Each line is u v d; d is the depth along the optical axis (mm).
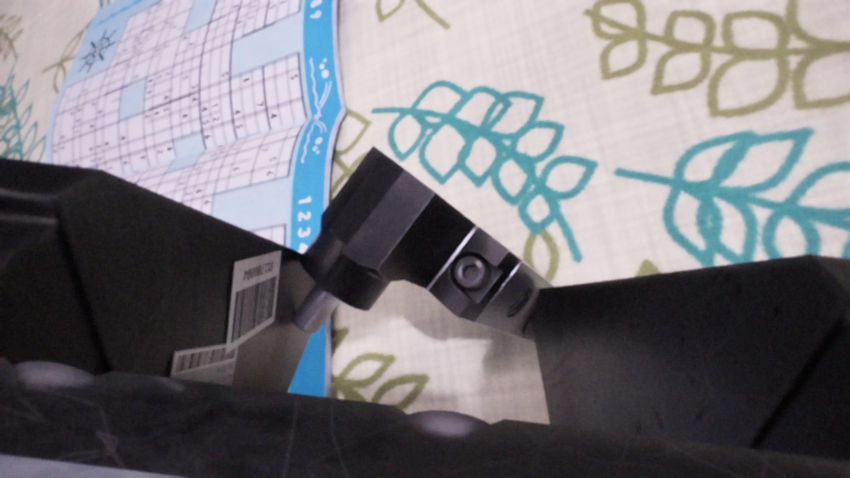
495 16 191
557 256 155
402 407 164
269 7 236
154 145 258
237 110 234
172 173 242
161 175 246
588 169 158
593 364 81
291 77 220
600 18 171
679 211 142
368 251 92
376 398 169
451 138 185
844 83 133
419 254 99
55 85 348
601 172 156
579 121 164
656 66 157
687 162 145
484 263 107
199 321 58
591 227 152
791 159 133
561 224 157
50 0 395
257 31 235
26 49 389
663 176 147
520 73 179
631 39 164
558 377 100
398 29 213
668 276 60
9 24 421
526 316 136
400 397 165
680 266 138
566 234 155
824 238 125
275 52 226
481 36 192
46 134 333
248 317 74
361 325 180
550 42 177
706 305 51
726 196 138
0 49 414
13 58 396
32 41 388
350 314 183
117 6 328
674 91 153
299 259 98
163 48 271
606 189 153
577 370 89
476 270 107
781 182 133
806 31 140
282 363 97
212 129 241
